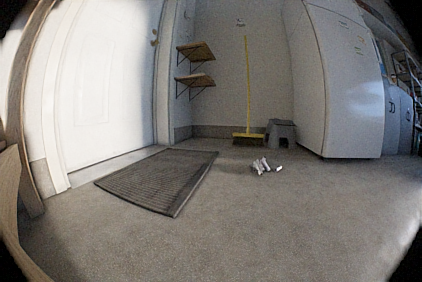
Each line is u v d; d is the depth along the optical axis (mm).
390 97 382
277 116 1302
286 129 996
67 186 311
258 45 1203
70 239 127
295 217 268
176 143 1244
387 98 415
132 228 239
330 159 674
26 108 127
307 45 666
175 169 602
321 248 144
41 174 196
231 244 219
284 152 912
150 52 939
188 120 1494
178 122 1272
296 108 1125
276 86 1246
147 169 584
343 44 403
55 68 208
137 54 804
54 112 257
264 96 1306
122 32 599
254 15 1112
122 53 667
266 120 1345
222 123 1489
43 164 211
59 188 264
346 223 171
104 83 597
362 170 410
